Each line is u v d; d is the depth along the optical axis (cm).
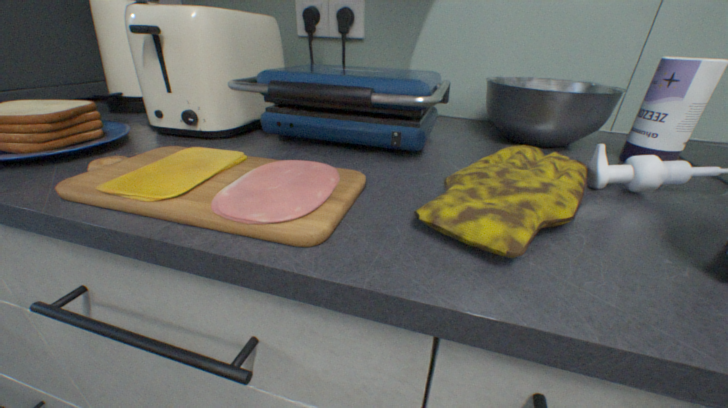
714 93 58.4
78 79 69.6
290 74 45.0
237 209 27.0
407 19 67.1
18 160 39.0
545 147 54.0
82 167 38.9
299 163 37.4
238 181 32.1
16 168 37.9
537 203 27.5
